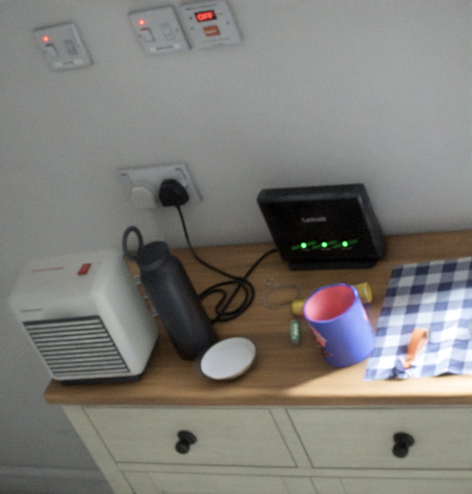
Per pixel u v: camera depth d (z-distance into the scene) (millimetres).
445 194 2217
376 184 2254
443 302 2116
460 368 1980
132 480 2417
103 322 2150
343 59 2101
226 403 2138
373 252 2245
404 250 2261
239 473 2286
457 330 2043
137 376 2231
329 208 2213
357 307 2040
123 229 2542
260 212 2390
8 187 2572
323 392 2052
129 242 2561
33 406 3056
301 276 2308
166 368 2239
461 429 2015
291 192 2240
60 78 2332
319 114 2193
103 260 2170
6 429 3165
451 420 2009
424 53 2040
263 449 2217
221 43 2145
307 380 2087
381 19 2025
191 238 2496
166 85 2262
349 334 2042
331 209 2213
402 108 2127
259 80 2187
